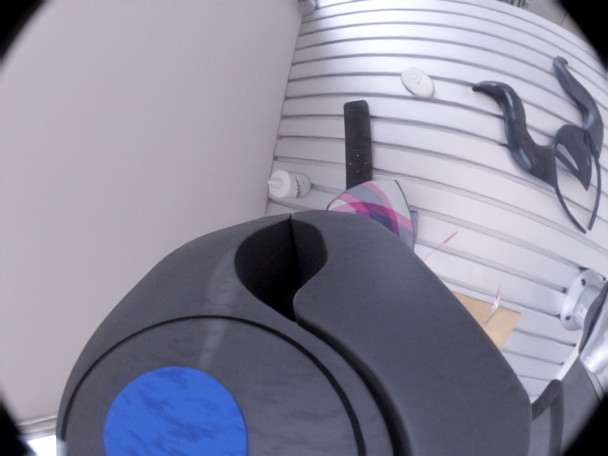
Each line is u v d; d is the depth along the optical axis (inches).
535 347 6.13
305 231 2.74
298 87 13.81
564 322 4.63
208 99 9.81
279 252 3.00
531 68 4.37
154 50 5.98
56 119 3.56
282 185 12.74
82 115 4.62
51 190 4.35
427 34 7.92
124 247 8.25
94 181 6.19
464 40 6.64
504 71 5.83
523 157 5.98
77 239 5.93
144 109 7.12
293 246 3.48
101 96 5.03
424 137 9.88
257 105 12.85
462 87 7.86
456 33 6.75
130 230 8.39
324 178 13.72
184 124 9.25
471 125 8.16
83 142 5.15
